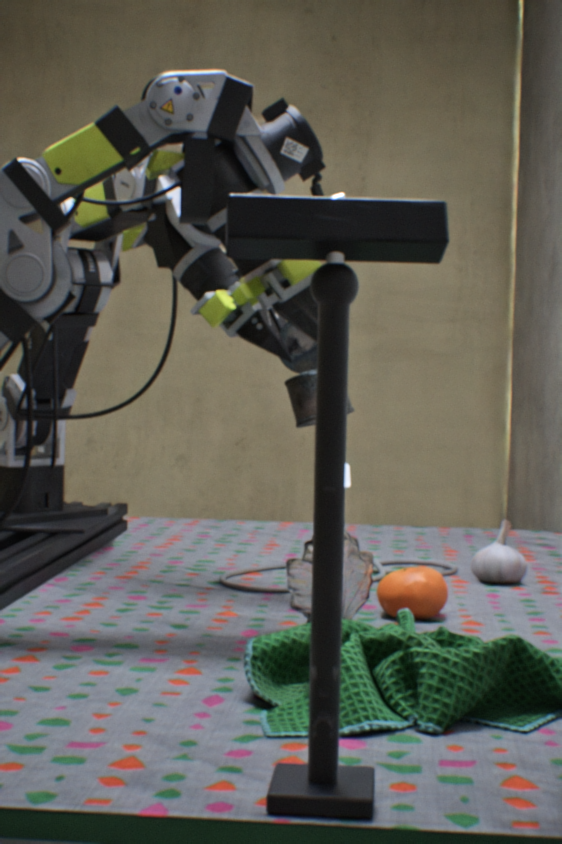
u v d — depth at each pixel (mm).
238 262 1163
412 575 1274
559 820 729
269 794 728
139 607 1317
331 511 737
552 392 2560
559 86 2572
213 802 746
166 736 873
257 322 1336
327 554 738
